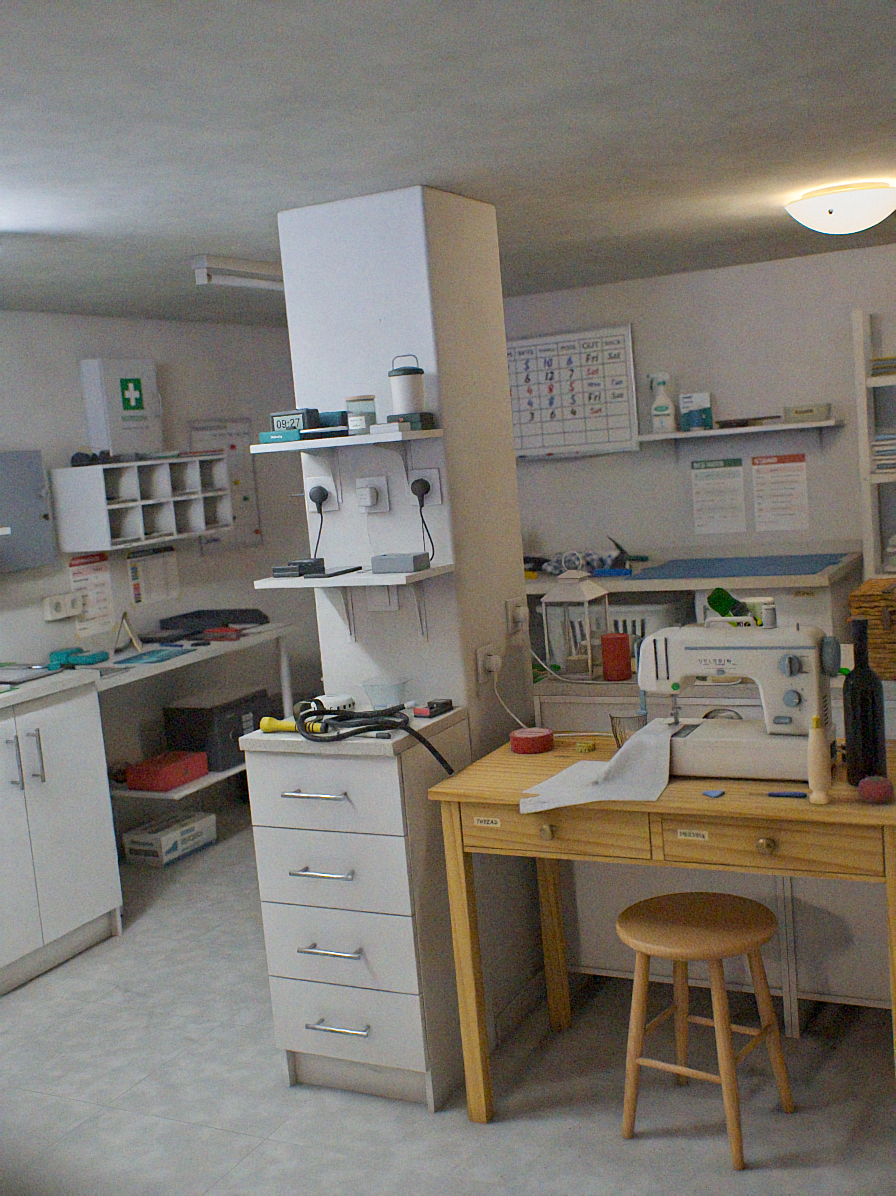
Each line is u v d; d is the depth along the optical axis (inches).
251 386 230.49
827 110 101.86
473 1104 112.47
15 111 82.31
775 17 76.54
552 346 218.48
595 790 104.25
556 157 110.59
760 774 102.31
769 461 205.51
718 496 209.98
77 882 157.74
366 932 114.42
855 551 201.00
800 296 199.85
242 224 129.44
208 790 217.29
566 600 128.93
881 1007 118.71
